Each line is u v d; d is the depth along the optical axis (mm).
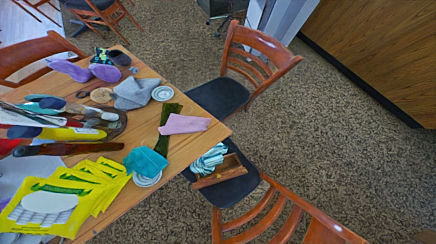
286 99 1328
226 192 612
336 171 1057
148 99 483
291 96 1341
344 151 1119
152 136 449
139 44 1668
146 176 371
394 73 1087
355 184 1019
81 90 527
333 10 1220
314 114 1259
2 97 517
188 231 914
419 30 881
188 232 911
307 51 1592
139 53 1605
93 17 1903
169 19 1868
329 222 311
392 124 1211
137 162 373
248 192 618
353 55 1265
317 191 1003
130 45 1660
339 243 279
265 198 517
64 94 520
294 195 423
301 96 1340
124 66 567
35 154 245
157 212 959
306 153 1115
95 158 421
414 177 1035
